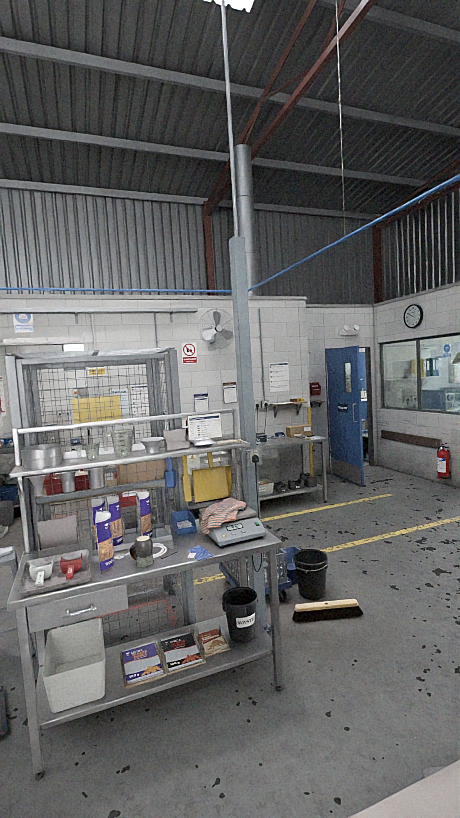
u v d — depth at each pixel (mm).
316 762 1806
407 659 2397
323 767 1781
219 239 9137
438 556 3630
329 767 1780
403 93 6521
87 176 7754
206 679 2337
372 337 6799
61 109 6100
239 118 6695
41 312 4381
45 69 5406
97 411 3029
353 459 5975
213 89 5831
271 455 4923
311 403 6456
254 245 6319
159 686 2020
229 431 5358
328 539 4130
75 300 4613
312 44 5462
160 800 1685
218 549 2091
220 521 2172
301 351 5665
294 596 3134
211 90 5849
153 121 6554
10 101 5847
